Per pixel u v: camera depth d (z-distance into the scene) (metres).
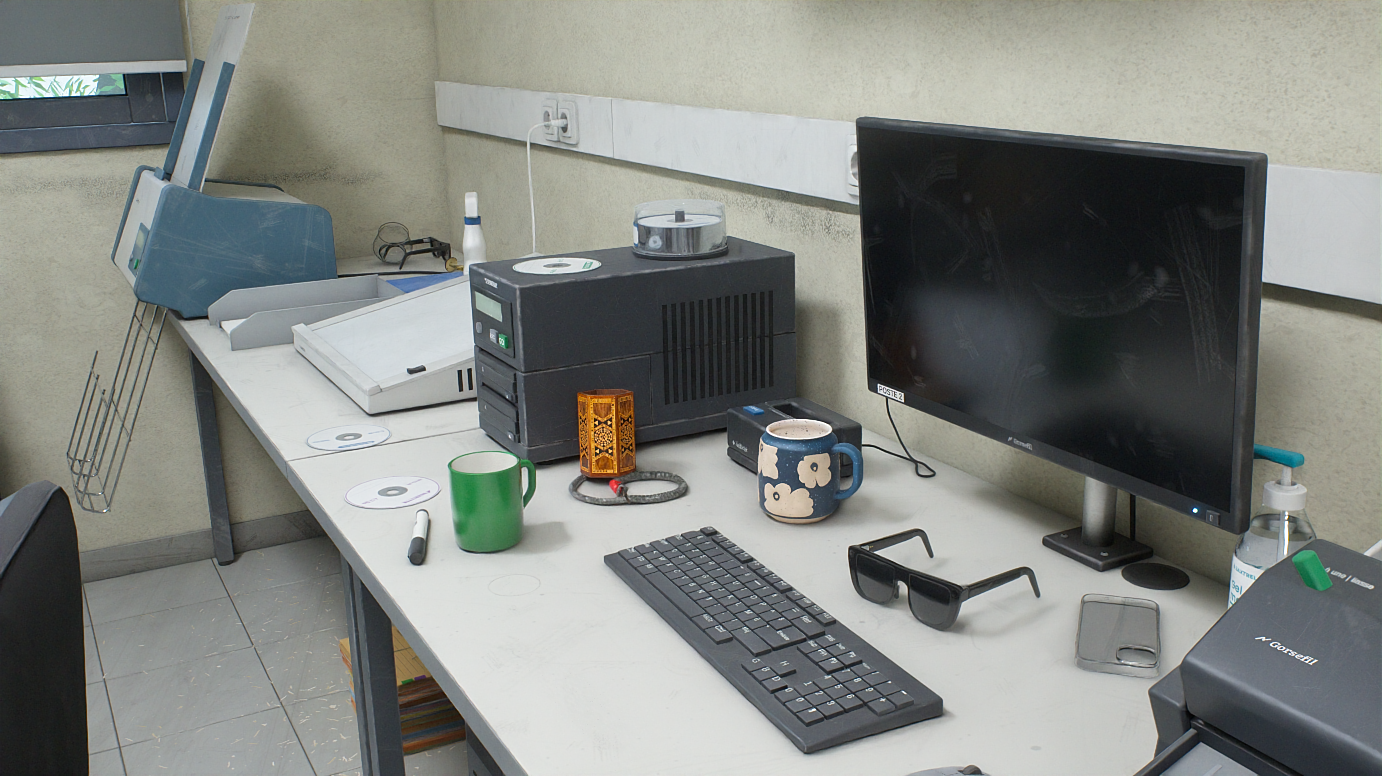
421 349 2.130
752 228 2.098
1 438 3.079
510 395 1.728
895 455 1.742
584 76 2.579
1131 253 1.154
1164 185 1.105
